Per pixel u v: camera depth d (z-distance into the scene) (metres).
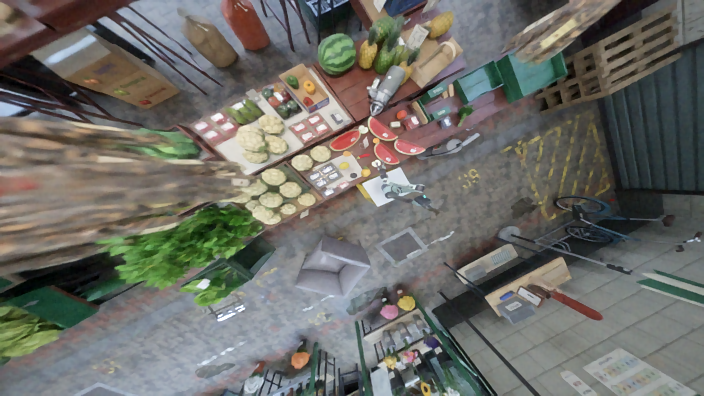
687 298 1.282
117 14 0.882
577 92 2.109
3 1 0.762
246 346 2.530
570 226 2.894
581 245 2.733
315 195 1.322
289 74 0.922
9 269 0.383
